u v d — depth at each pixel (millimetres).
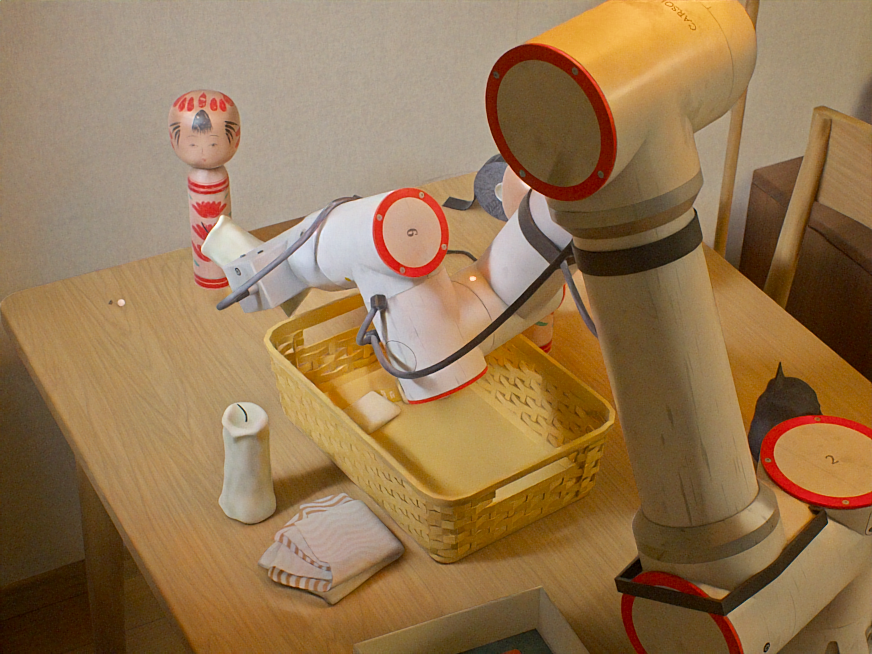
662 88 1202
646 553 1343
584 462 1675
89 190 2233
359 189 2447
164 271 2033
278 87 2290
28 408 2370
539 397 1771
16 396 2350
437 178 2506
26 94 2117
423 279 1529
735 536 1308
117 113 2193
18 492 2439
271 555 1634
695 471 1298
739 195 2839
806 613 1371
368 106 2378
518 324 1603
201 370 1881
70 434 1792
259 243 1721
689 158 1230
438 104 2435
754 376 1893
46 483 2455
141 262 2048
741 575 1317
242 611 1589
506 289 1572
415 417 1818
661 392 1277
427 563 1645
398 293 1527
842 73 2804
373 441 1635
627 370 1282
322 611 1591
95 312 1964
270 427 1805
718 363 1287
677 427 1286
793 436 1460
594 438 1652
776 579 1335
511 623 1559
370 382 1865
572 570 1642
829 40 2748
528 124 1222
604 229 1227
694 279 1260
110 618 2223
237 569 1633
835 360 1920
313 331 1943
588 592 1618
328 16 2269
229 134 1883
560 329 1956
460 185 2205
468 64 2423
